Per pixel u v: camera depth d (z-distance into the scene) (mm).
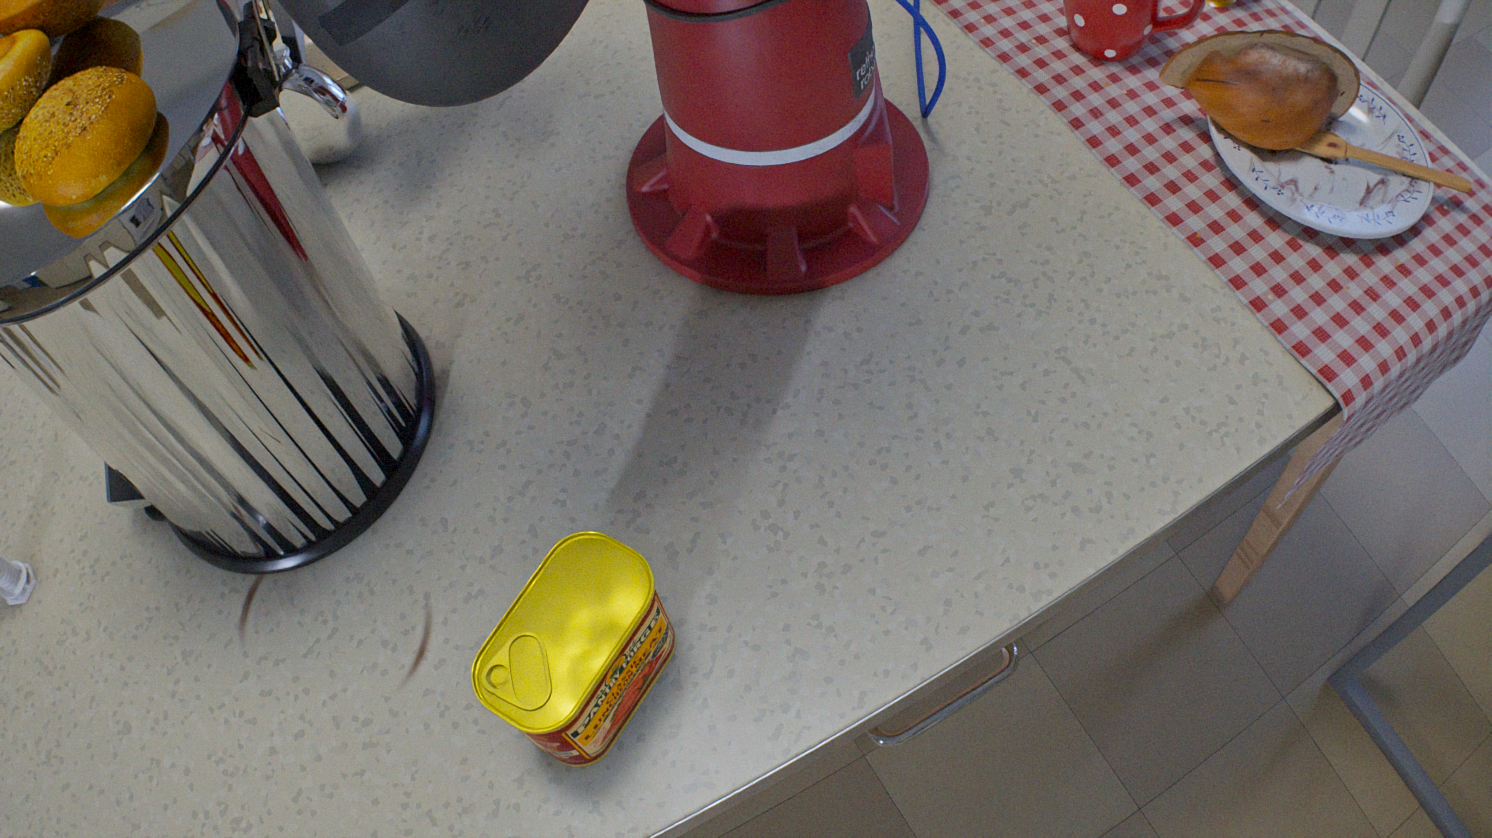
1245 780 1190
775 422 634
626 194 726
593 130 777
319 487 577
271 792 541
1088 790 1213
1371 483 1372
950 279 675
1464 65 1811
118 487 614
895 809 1230
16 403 710
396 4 345
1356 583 1300
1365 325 624
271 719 564
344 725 560
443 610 592
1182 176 704
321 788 541
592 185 747
